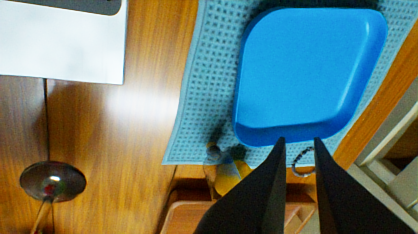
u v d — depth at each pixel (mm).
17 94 252
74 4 198
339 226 72
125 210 384
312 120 359
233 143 353
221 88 299
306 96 331
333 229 76
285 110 337
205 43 263
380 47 287
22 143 284
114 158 324
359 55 311
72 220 371
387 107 383
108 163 326
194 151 345
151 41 252
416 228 427
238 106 316
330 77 322
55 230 375
